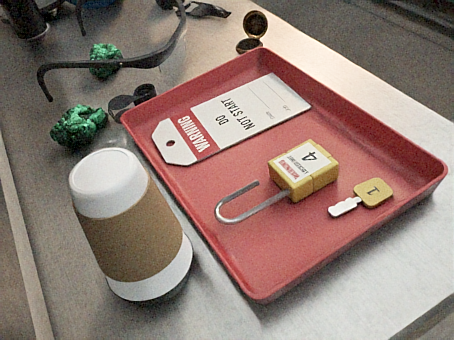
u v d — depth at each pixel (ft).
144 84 1.564
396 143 1.165
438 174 1.070
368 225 0.970
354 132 1.278
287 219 1.107
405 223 1.052
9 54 2.050
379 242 1.028
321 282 0.982
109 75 1.765
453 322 1.108
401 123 1.292
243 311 0.965
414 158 1.128
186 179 1.266
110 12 2.188
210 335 0.940
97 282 1.083
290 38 1.729
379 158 1.198
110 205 0.809
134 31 1.999
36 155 1.480
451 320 1.083
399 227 1.047
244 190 1.147
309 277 0.996
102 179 0.822
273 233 1.084
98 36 2.025
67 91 1.733
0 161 1.336
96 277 1.094
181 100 1.505
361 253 1.016
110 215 0.821
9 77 1.894
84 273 1.108
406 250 1.002
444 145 1.204
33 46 2.067
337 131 1.300
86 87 1.730
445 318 0.964
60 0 2.223
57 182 1.366
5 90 1.822
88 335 0.988
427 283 0.939
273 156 1.272
